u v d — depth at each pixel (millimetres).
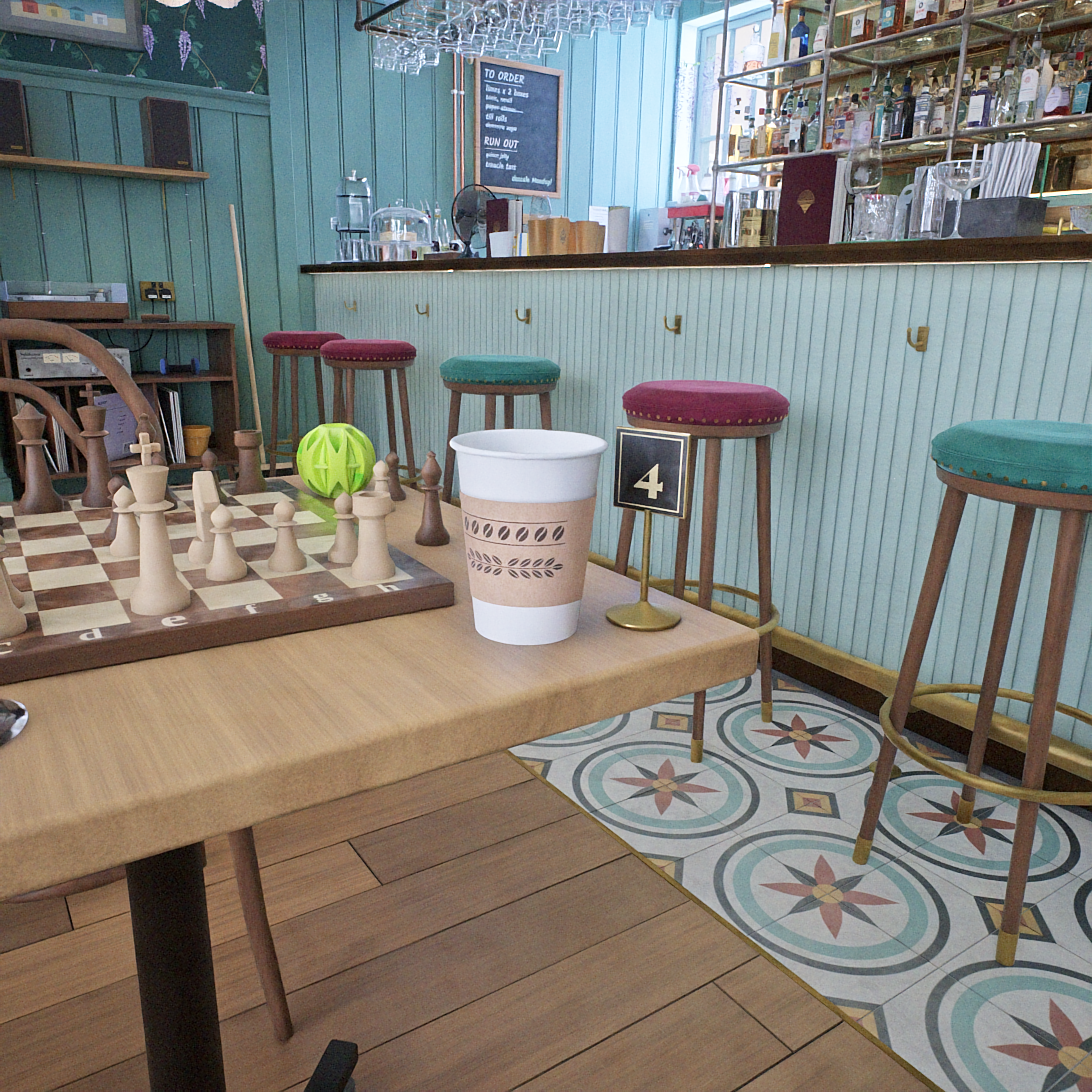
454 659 494
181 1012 693
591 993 1254
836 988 1274
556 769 1844
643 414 1787
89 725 411
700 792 1770
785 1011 1230
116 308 3743
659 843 1603
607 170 5415
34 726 409
